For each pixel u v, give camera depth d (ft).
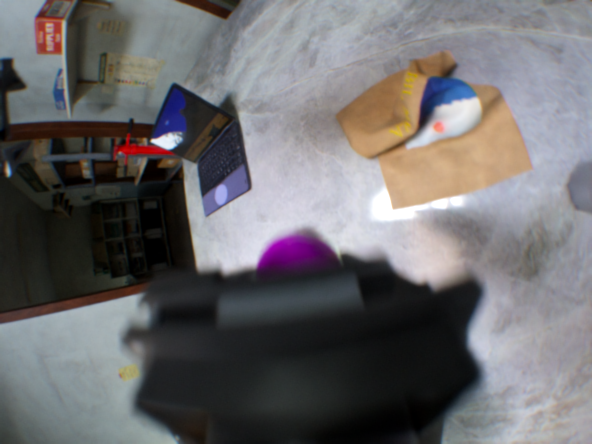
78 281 9.622
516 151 0.549
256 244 1.759
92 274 10.411
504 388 0.602
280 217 1.525
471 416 0.700
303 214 1.378
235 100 1.758
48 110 2.628
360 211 1.108
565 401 0.342
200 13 2.467
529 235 0.570
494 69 0.540
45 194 6.621
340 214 1.194
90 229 10.660
